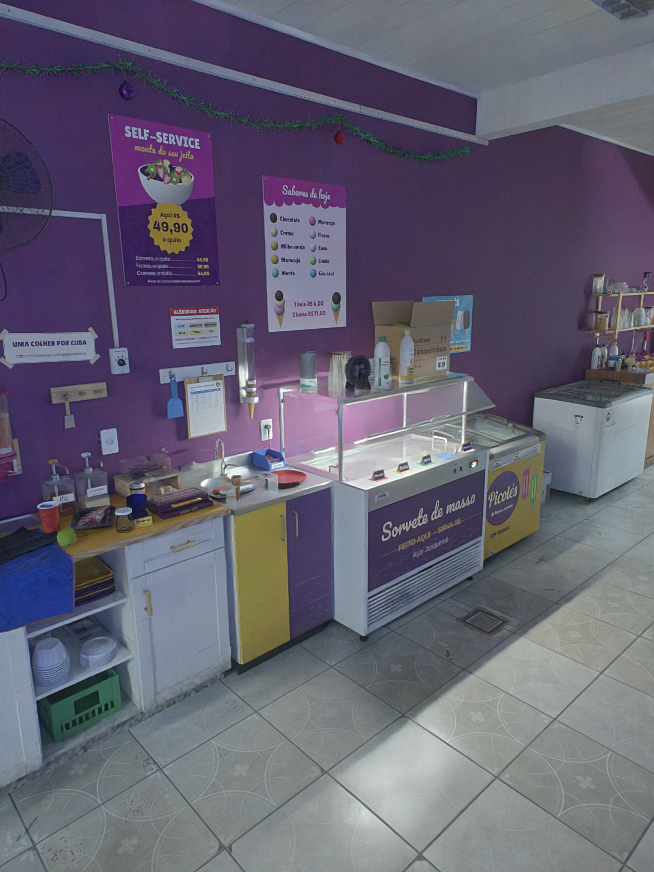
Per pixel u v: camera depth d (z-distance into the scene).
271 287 3.247
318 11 2.878
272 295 3.261
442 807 2.176
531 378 5.346
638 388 5.526
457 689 2.793
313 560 3.044
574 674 2.896
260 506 2.729
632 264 6.352
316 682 2.853
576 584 3.752
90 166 2.526
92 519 2.418
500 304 4.803
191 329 2.968
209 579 2.653
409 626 3.307
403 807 2.177
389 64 3.518
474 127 4.192
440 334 3.557
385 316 3.635
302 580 3.015
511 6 2.871
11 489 2.532
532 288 5.089
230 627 2.858
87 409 2.688
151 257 2.763
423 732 2.531
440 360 3.600
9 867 1.993
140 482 2.598
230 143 2.943
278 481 2.985
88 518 2.431
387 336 3.510
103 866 1.983
